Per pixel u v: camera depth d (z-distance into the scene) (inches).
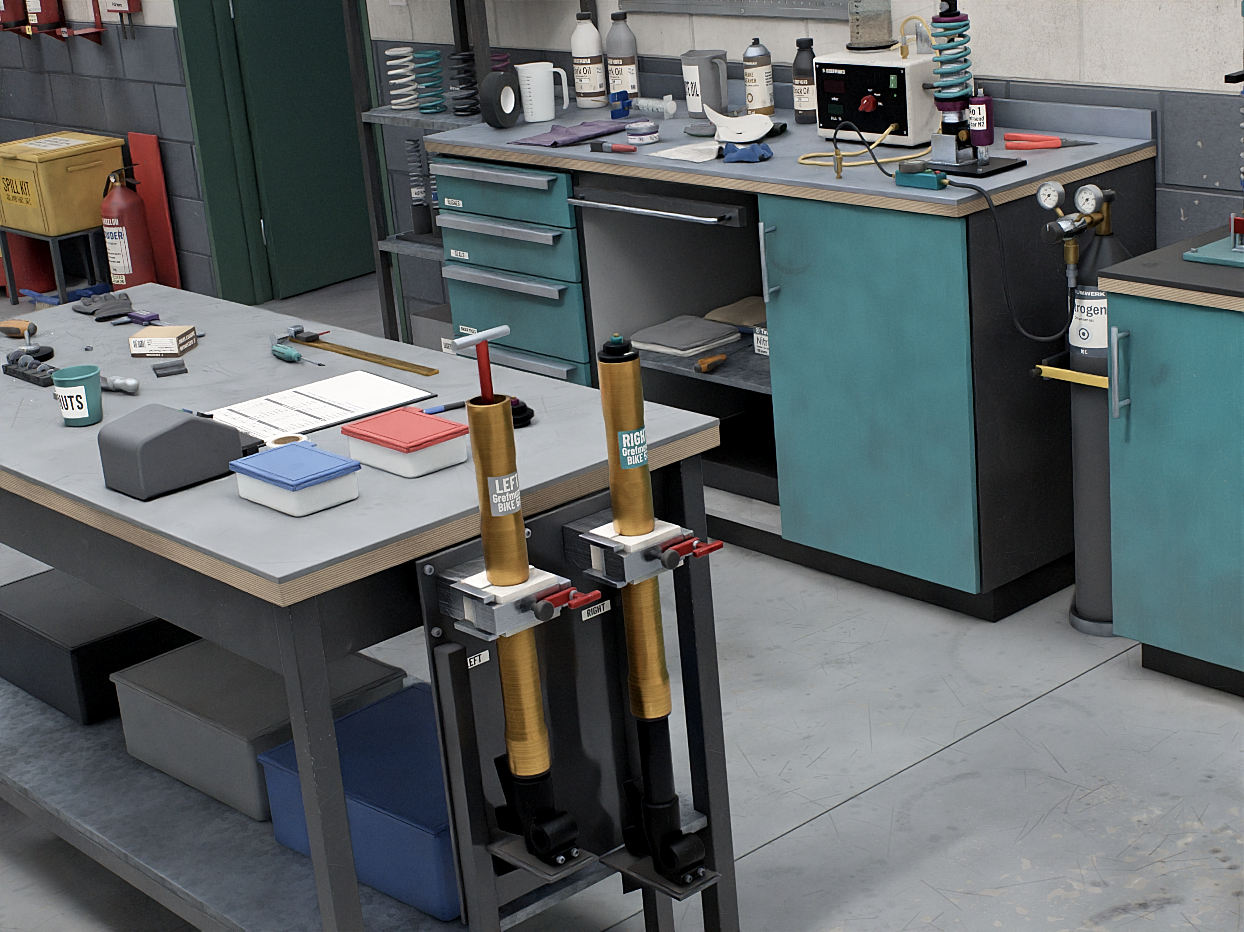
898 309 167.65
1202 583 152.54
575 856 108.11
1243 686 155.75
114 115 307.60
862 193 166.27
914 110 177.88
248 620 107.11
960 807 144.29
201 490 114.69
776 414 181.71
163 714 135.04
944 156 169.37
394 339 240.03
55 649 145.57
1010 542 171.37
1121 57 174.88
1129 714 155.19
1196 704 155.72
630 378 106.56
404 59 229.07
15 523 126.28
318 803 106.19
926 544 172.43
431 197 253.79
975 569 169.21
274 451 113.44
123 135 307.35
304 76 299.34
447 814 116.12
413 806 117.38
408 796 118.57
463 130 209.43
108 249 300.60
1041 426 171.30
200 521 109.85
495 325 208.87
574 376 201.54
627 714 117.04
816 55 200.52
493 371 131.75
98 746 142.21
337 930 108.44
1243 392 145.46
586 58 213.51
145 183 303.13
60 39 311.79
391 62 229.27
